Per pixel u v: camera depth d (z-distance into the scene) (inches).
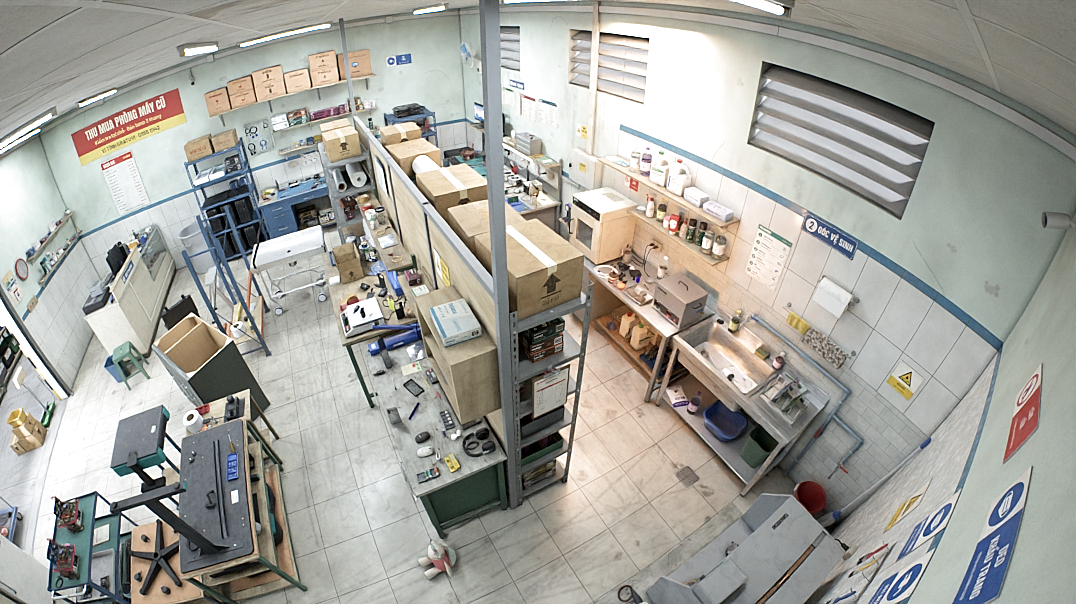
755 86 91.89
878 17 28.72
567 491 120.56
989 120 43.01
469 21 222.79
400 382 114.43
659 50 115.51
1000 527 17.20
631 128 140.87
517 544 107.41
